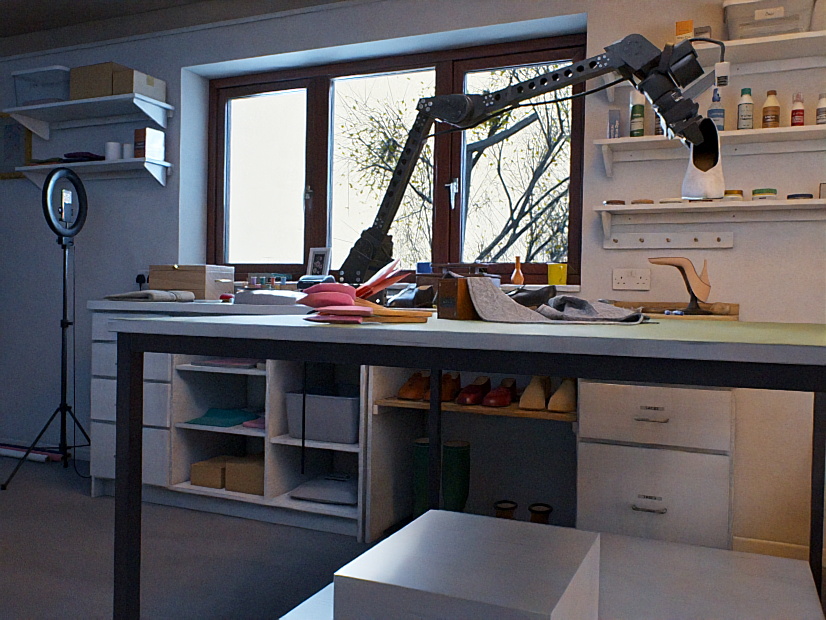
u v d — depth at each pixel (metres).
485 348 0.958
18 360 4.387
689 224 2.879
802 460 2.727
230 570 2.528
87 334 4.162
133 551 1.225
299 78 3.845
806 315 2.719
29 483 3.626
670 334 1.034
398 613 1.181
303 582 2.435
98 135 4.118
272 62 3.764
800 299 2.726
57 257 4.252
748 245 2.796
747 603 1.766
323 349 1.065
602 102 3.010
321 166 3.792
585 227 3.041
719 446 2.318
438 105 1.688
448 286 1.615
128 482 1.212
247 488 3.109
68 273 4.218
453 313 1.595
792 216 2.716
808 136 2.641
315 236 3.809
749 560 2.067
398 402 2.804
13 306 4.401
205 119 4.061
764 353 0.829
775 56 2.696
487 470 3.186
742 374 0.847
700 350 0.856
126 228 4.040
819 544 2.034
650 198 2.937
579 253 3.266
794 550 2.727
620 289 2.978
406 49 3.527
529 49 3.350
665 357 0.872
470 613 1.133
